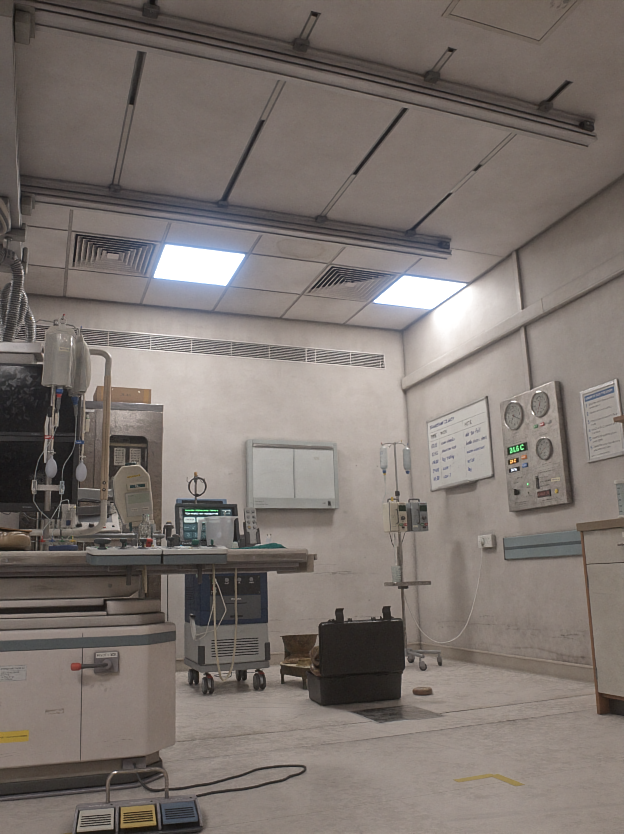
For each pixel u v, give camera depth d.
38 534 3.304
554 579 4.462
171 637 2.566
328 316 6.183
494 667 4.990
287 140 3.647
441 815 1.981
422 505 5.391
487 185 4.128
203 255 4.927
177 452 5.628
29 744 2.244
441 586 5.735
